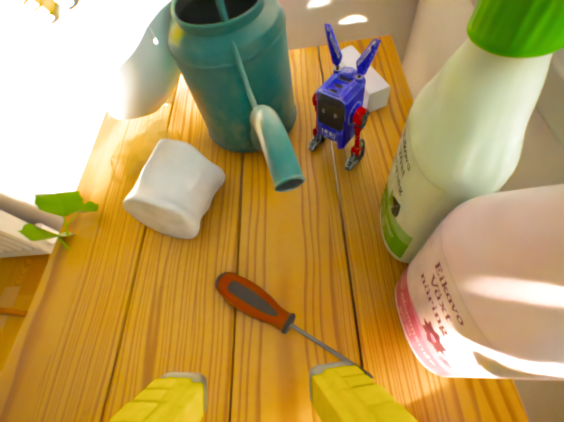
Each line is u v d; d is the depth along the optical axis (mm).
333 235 278
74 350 260
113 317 269
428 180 161
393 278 252
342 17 454
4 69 521
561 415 238
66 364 255
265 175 323
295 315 236
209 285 271
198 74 256
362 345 230
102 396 239
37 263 1173
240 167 333
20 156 716
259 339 243
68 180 803
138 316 266
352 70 251
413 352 223
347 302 248
